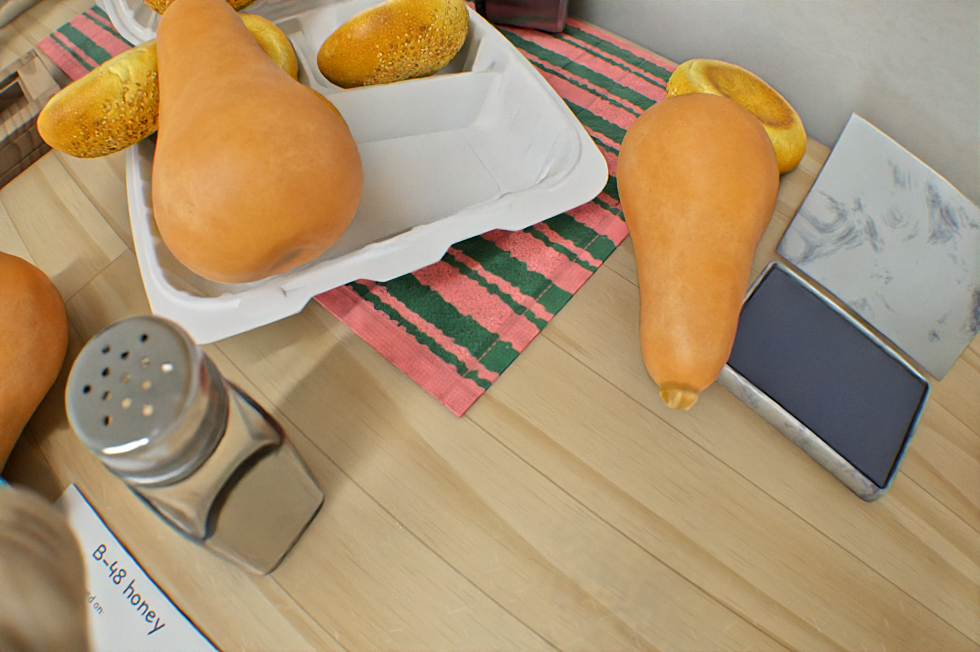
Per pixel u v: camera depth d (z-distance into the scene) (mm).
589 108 303
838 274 221
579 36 343
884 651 157
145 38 277
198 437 118
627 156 223
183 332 121
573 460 204
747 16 294
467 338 227
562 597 178
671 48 345
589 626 172
